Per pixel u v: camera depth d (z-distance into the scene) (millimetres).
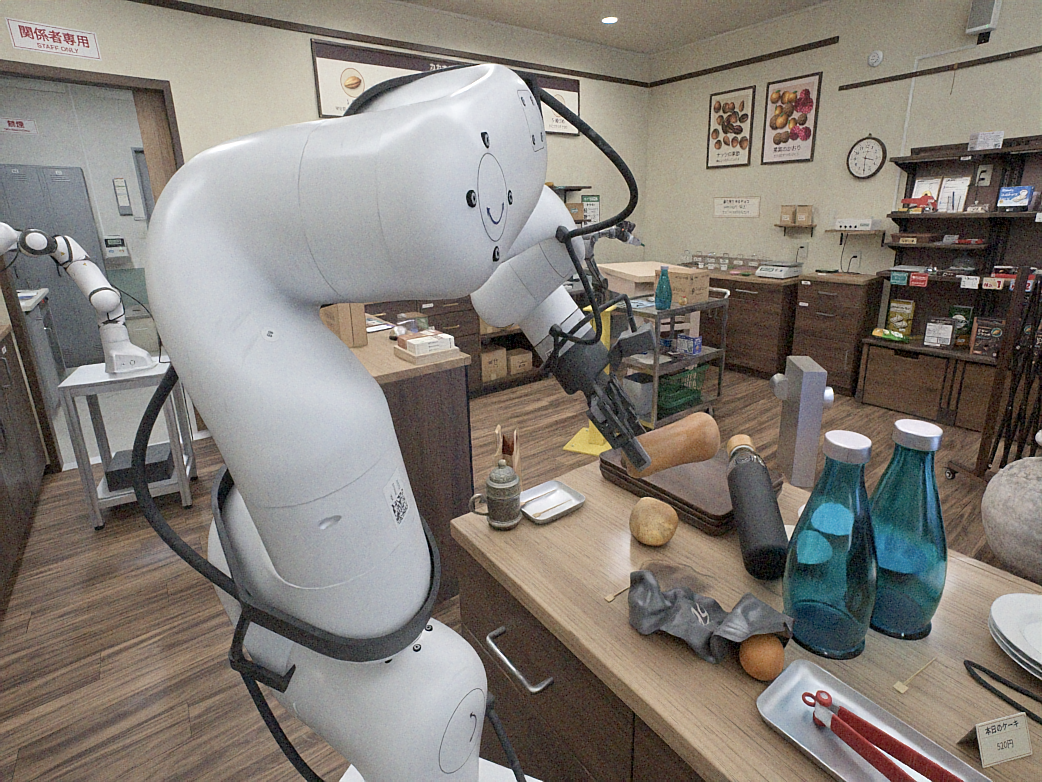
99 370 2777
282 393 243
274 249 255
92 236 5532
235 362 238
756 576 791
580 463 3323
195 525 2746
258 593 310
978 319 3723
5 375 2804
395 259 242
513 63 4731
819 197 4565
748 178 5052
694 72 5305
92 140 5758
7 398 2751
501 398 4465
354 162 235
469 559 952
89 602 2224
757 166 4961
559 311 669
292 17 3657
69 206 5389
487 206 252
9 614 2179
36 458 3066
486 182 251
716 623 677
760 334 4679
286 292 275
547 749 836
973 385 3584
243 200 251
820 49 4372
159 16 3244
